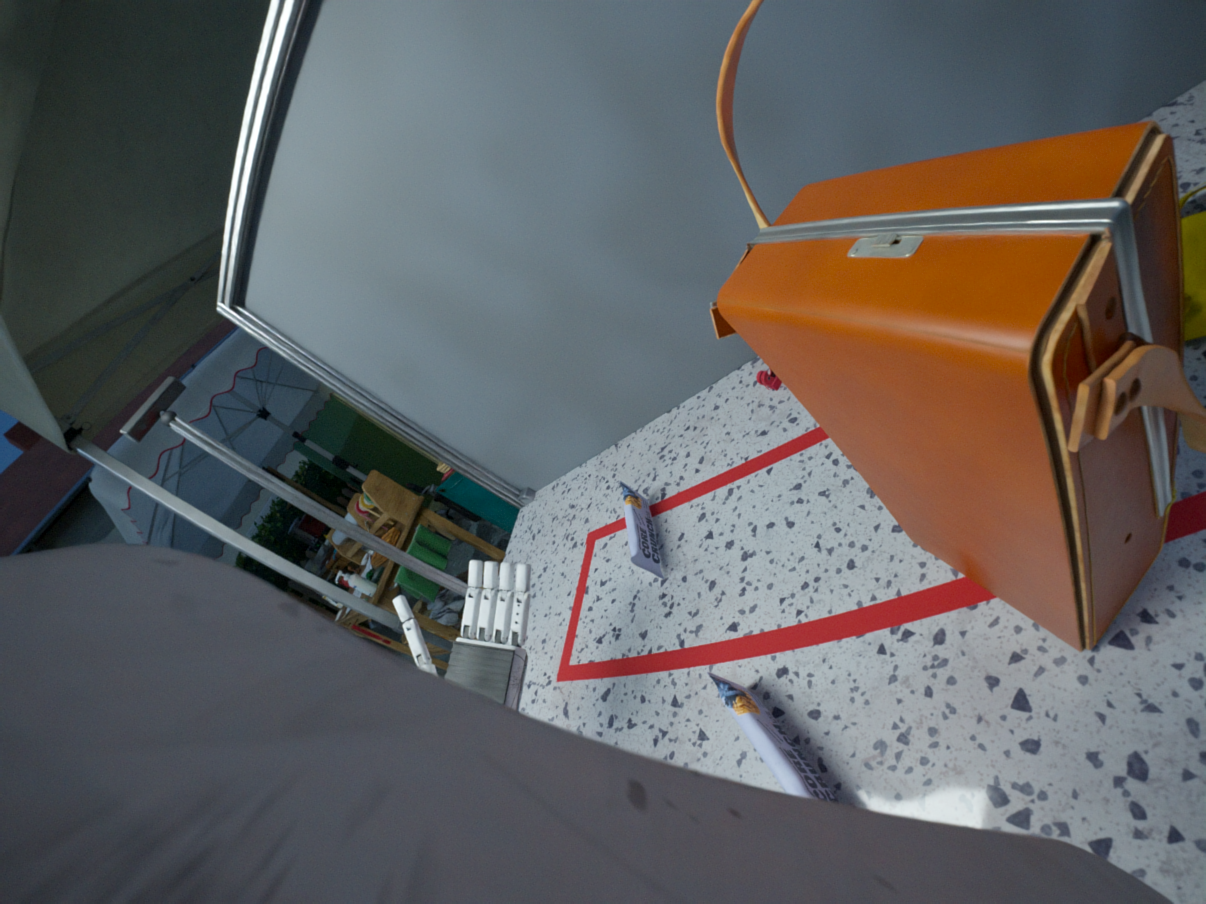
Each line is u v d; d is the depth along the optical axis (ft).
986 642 0.829
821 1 1.081
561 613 2.266
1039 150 0.315
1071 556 0.433
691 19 1.200
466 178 1.750
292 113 1.557
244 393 11.357
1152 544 0.566
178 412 4.858
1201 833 0.388
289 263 2.182
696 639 1.526
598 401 2.640
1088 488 0.351
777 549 1.487
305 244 2.079
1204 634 0.512
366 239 2.028
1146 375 0.241
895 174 0.486
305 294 2.338
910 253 0.395
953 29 1.035
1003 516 0.491
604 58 1.338
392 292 2.260
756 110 1.390
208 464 10.477
